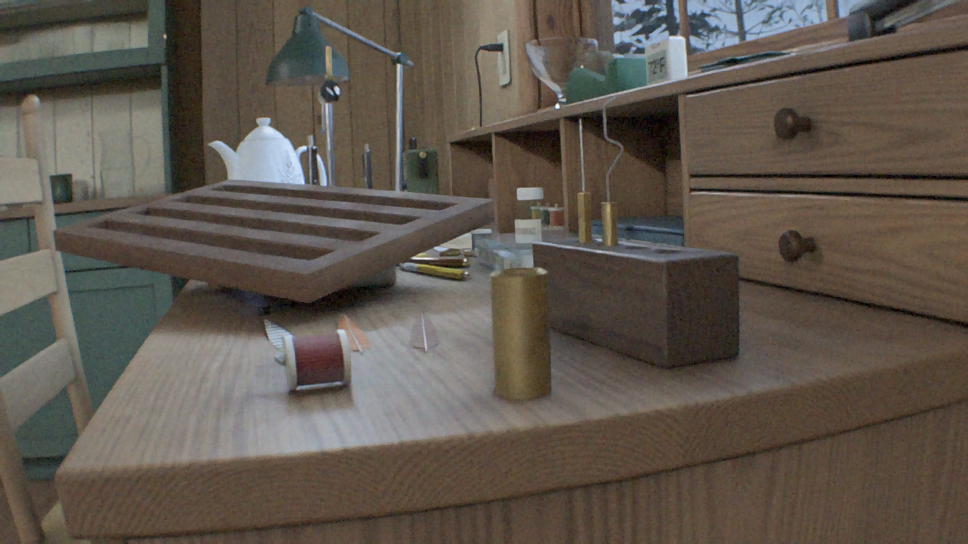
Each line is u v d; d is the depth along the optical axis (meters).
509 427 0.307
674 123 1.018
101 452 0.283
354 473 0.289
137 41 2.682
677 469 0.347
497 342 0.348
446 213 0.685
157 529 0.271
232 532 0.299
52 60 2.342
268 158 1.347
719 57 1.107
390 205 0.758
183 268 0.605
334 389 0.374
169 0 2.519
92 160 2.681
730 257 0.386
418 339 0.479
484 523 0.326
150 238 0.652
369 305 0.627
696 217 0.715
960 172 0.409
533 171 1.325
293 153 1.390
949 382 0.365
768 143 0.597
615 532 0.342
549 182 1.334
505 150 1.310
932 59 0.418
